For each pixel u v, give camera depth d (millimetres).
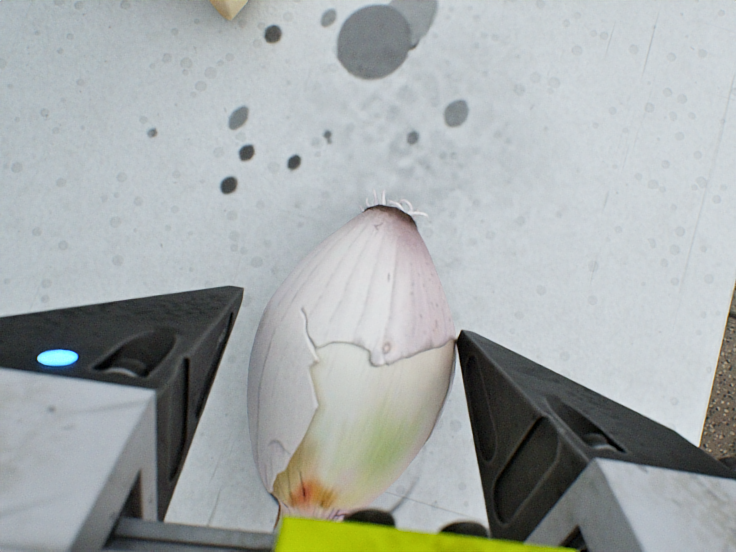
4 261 160
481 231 167
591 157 170
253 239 164
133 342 75
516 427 90
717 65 175
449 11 174
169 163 165
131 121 166
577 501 69
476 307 164
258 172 166
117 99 167
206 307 99
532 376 103
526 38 174
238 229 164
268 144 167
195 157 166
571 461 72
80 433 51
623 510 60
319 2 173
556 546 72
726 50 176
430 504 157
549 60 173
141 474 60
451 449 159
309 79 170
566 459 73
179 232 163
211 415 158
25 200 162
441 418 160
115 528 57
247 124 167
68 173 164
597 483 66
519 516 83
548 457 79
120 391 56
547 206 168
